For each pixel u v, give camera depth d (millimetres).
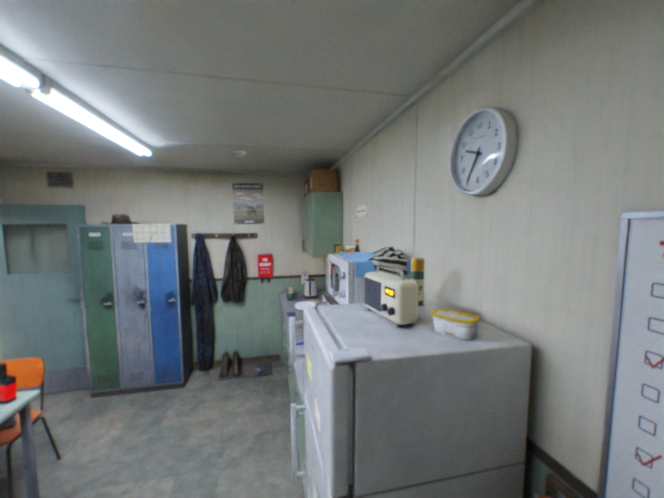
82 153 2776
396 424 797
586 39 739
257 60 1208
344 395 757
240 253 3704
